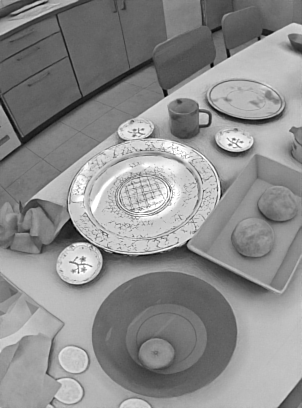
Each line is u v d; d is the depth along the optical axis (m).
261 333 0.513
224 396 0.450
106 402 0.464
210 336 0.508
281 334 0.505
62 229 0.703
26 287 0.623
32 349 0.527
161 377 0.470
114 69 2.238
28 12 1.631
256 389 0.448
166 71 1.101
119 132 0.851
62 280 0.626
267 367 0.471
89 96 2.307
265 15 2.639
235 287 0.577
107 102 2.262
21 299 0.603
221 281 0.588
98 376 0.497
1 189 1.850
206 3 2.481
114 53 2.133
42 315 0.578
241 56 1.116
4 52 1.480
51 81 1.882
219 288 0.580
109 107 2.217
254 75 1.015
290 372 0.456
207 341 0.508
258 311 0.540
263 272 0.583
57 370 0.508
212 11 2.621
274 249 0.609
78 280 0.606
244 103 0.902
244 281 0.582
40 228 0.636
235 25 1.284
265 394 0.438
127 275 0.619
